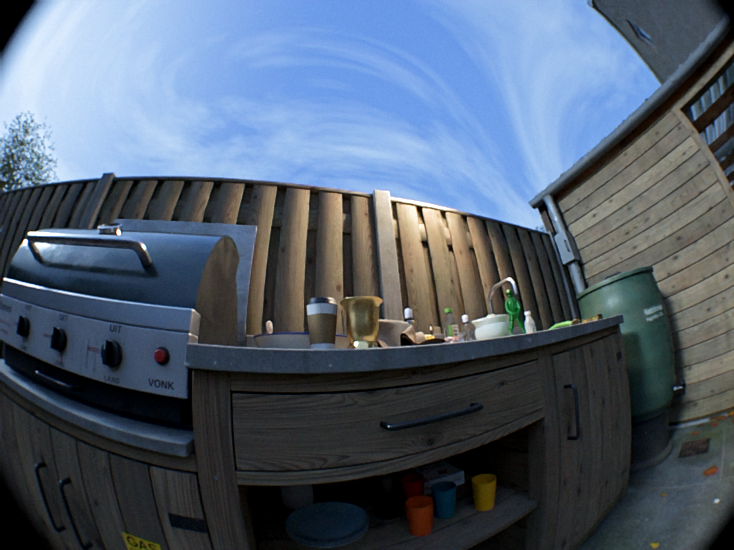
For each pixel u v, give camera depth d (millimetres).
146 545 136
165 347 332
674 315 930
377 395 412
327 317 479
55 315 232
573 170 1710
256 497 487
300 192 1288
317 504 564
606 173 1486
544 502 414
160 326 341
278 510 538
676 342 881
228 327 695
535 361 562
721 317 548
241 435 313
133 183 976
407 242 1396
